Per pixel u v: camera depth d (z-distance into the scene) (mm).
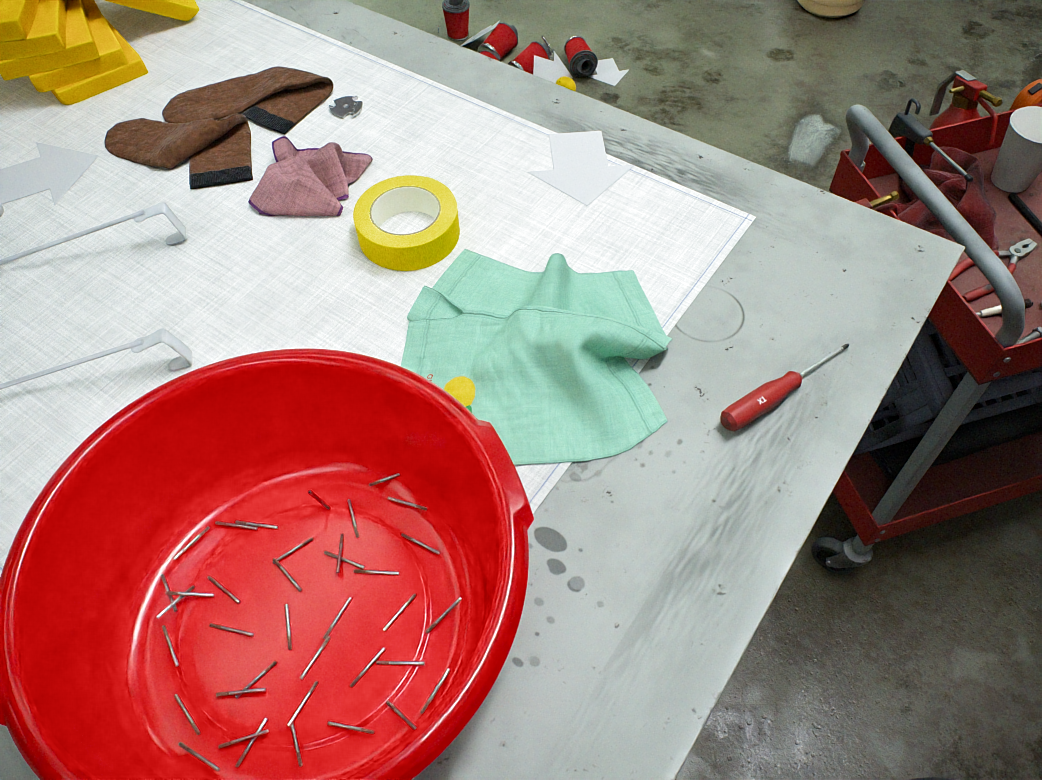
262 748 697
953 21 2832
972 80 1403
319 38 1266
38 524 665
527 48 2670
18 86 1215
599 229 1028
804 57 2739
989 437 1686
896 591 1723
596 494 827
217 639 748
